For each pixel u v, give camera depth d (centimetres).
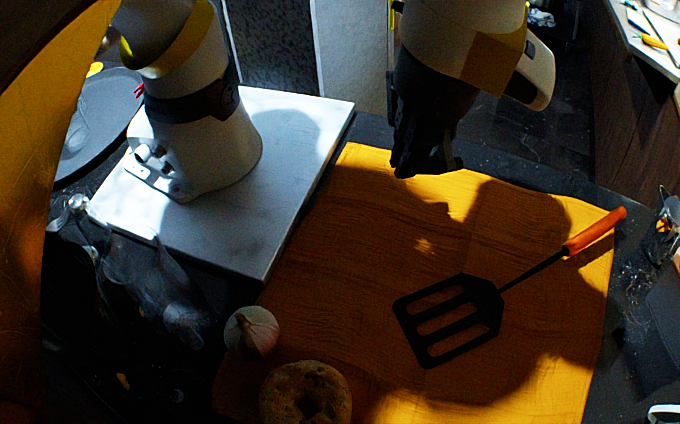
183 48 39.3
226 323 39.4
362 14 138.6
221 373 39.6
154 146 50.7
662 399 29.4
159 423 35.4
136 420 33.4
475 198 52.5
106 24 13.7
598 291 42.1
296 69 143.2
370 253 48.3
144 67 38.4
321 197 54.0
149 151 51.8
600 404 32.4
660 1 106.1
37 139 12.2
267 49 145.7
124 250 50.2
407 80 32.4
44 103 12.0
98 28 13.4
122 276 47.6
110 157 62.4
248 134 54.3
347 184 55.0
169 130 47.2
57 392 19.1
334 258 48.1
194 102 44.6
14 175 11.2
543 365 37.6
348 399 35.4
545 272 44.8
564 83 219.4
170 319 43.3
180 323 43.5
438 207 51.9
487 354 39.3
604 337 38.1
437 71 28.8
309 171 54.7
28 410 11.7
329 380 36.0
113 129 66.7
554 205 50.9
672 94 66.9
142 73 40.0
